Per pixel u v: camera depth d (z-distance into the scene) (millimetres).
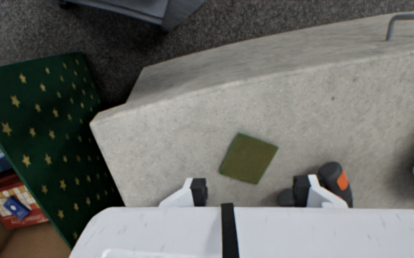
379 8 600
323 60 142
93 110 819
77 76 721
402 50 120
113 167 202
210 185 211
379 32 315
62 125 572
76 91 694
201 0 191
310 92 147
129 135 182
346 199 179
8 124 373
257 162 186
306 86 145
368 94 142
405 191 197
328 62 135
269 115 163
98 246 132
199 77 325
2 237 952
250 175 196
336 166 162
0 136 351
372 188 198
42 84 501
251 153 182
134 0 533
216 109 164
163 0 531
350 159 180
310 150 179
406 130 155
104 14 707
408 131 156
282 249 93
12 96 391
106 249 128
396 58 122
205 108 164
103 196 766
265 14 674
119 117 172
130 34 753
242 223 112
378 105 146
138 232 131
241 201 221
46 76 523
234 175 197
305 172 194
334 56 145
